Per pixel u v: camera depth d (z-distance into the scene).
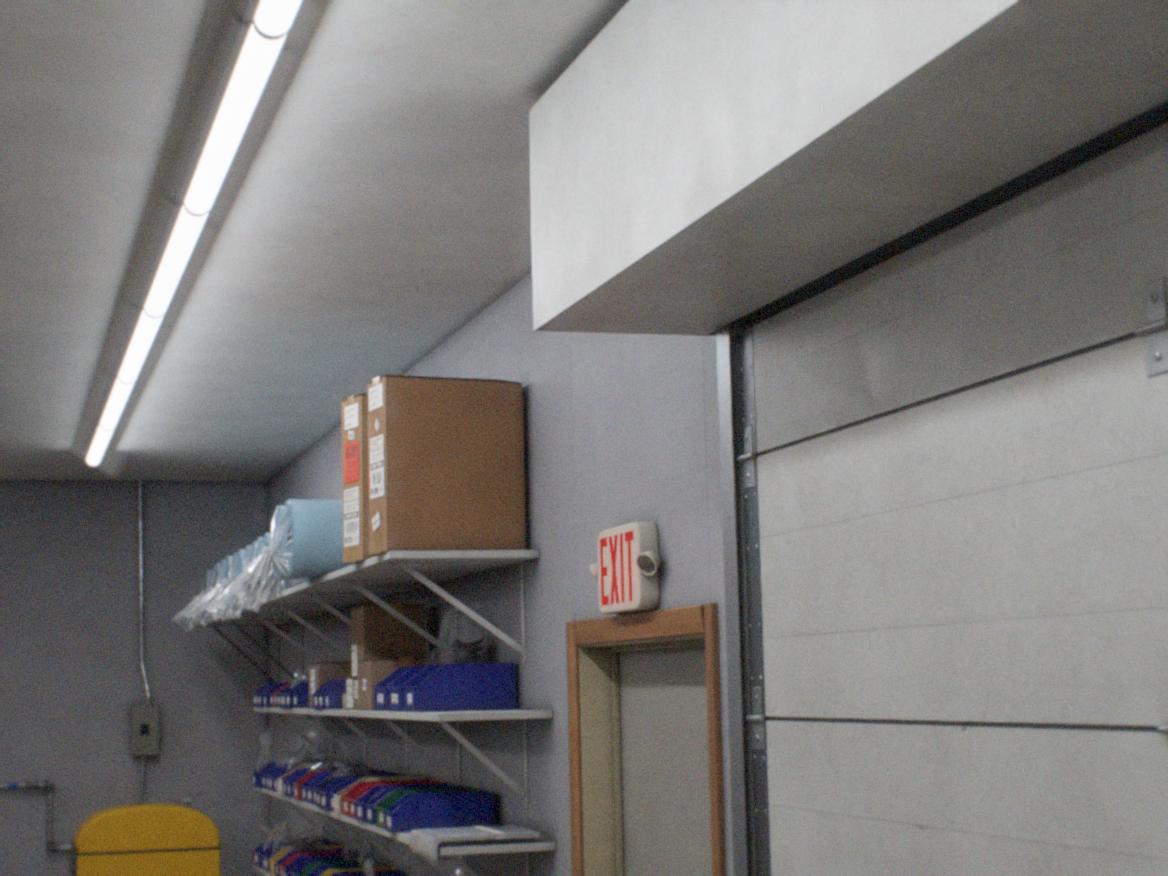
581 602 4.851
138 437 8.591
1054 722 2.557
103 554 10.229
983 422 2.751
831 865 3.233
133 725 10.088
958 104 2.286
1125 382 2.405
